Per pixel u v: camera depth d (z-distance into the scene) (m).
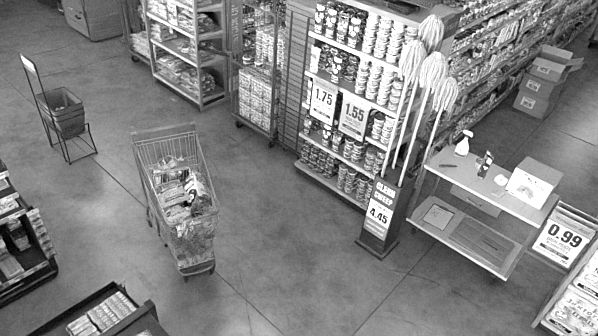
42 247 3.246
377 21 3.380
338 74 3.850
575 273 3.059
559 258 3.324
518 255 3.460
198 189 3.208
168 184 3.329
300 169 4.768
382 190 3.570
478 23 4.572
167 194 3.202
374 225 3.820
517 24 5.417
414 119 3.950
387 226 3.712
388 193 3.538
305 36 4.058
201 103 5.563
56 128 4.435
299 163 4.726
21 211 3.016
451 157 3.831
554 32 7.511
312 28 3.956
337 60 3.793
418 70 2.912
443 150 3.908
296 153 4.893
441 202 4.336
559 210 3.241
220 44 5.526
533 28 6.352
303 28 4.035
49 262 3.427
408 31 3.207
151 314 1.831
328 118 4.058
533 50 6.695
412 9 3.193
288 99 4.597
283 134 4.908
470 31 4.359
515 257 3.834
